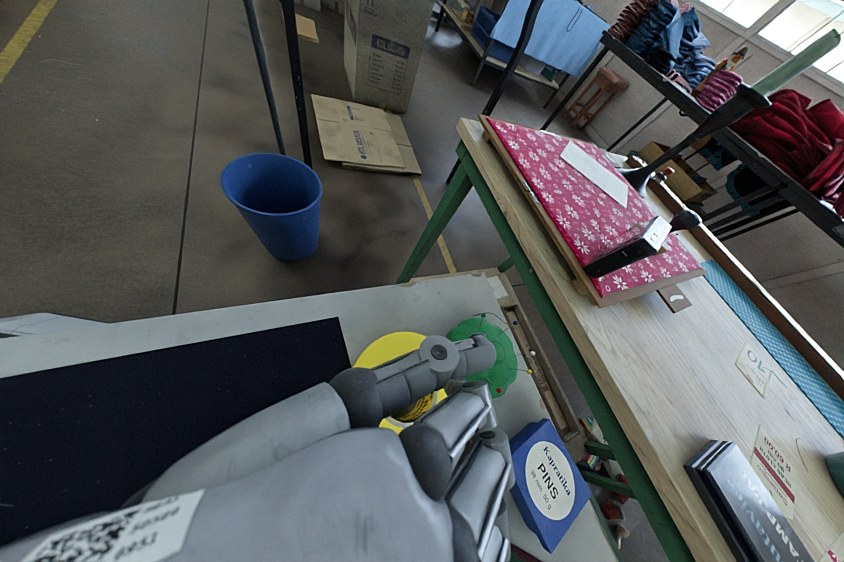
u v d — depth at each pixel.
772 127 1.017
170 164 0.985
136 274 0.768
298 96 0.897
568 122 3.390
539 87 3.746
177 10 1.474
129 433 0.124
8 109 0.865
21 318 0.490
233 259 0.896
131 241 0.806
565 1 2.222
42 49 1.025
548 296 0.276
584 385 0.250
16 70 0.943
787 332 0.400
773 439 0.256
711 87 1.184
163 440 0.127
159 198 0.905
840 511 0.239
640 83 2.842
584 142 0.458
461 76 2.721
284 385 0.157
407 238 1.256
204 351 0.151
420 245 0.591
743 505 0.177
